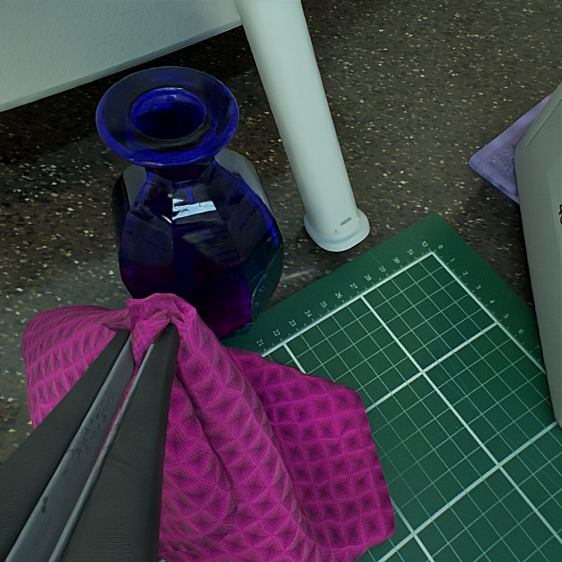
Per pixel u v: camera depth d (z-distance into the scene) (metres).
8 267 0.276
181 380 0.157
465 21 0.374
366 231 0.271
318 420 0.235
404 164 0.318
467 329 0.267
